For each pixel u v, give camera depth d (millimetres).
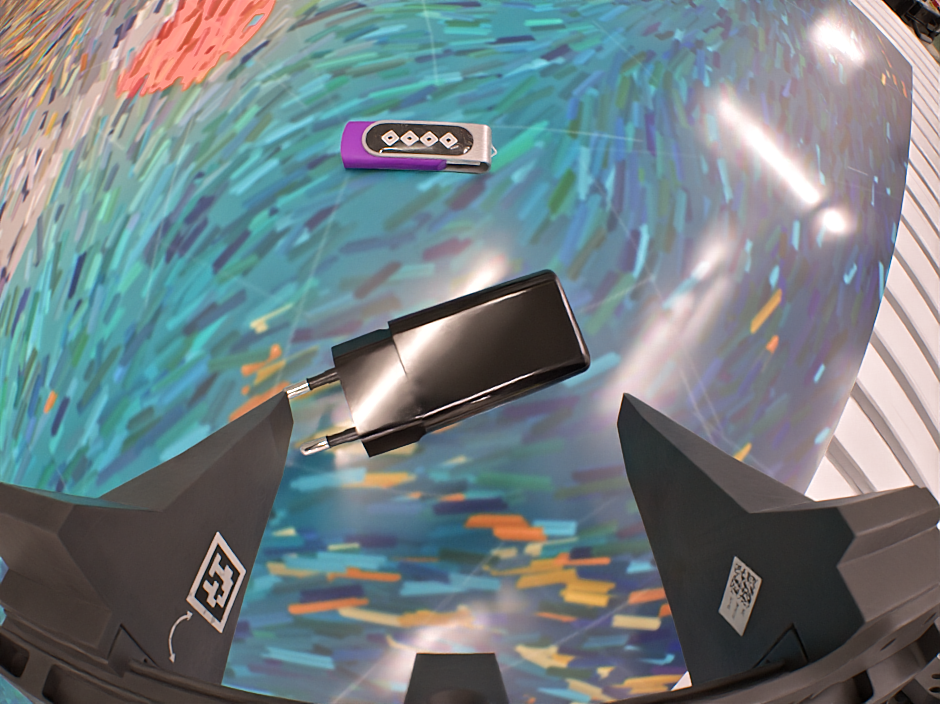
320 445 139
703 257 181
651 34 201
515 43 191
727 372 173
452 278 169
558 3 199
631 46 198
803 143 200
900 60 245
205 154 170
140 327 156
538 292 138
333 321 163
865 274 191
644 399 169
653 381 170
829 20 234
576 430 165
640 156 186
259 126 173
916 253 202
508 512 158
